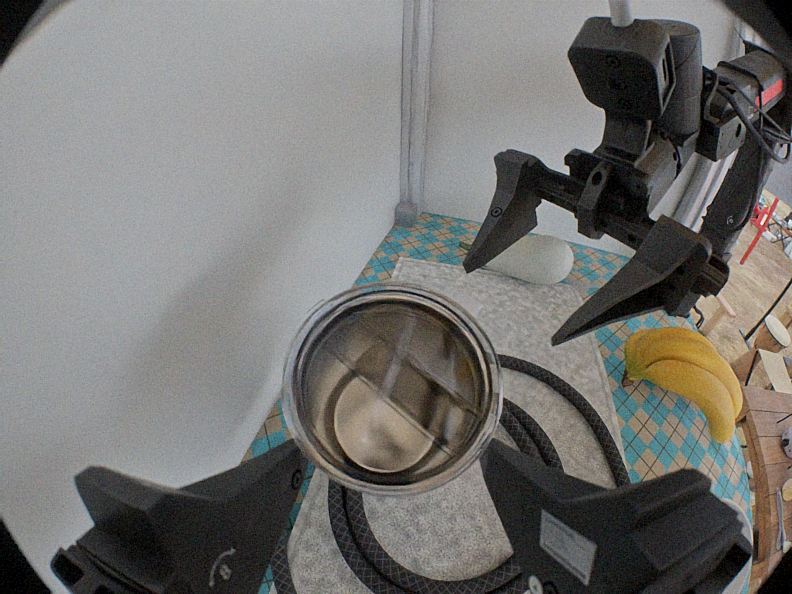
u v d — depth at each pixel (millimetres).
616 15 71
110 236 93
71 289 77
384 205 465
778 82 84
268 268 220
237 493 57
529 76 362
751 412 428
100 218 86
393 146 437
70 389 77
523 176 163
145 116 92
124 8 52
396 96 392
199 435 167
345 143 290
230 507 53
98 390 93
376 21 264
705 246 81
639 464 209
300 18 160
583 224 152
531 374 285
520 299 386
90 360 89
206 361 170
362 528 173
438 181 536
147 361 123
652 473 198
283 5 139
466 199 542
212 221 154
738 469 168
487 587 138
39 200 55
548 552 54
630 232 128
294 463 89
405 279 414
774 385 563
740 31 135
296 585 144
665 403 255
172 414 143
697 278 102
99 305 92
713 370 201
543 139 421
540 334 338
